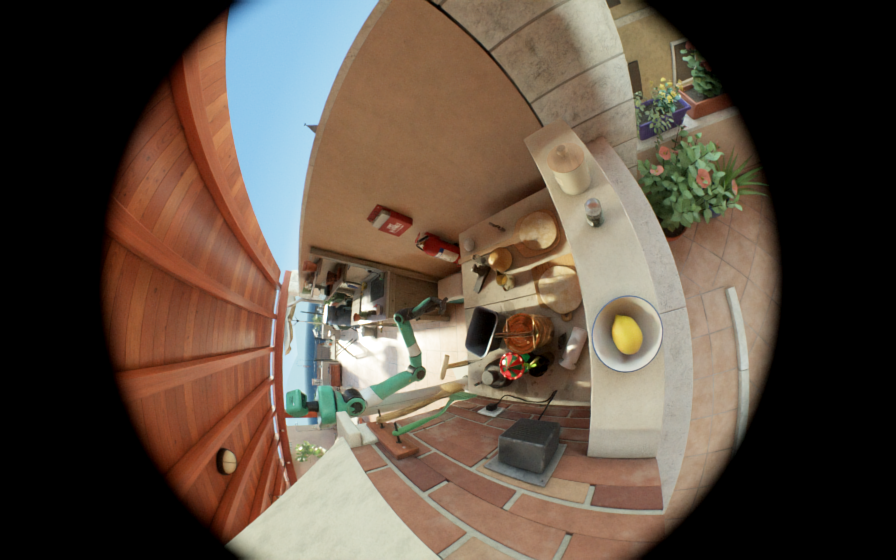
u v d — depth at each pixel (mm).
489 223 913
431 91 457
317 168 713
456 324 2239
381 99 466
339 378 6331
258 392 1553
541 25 187
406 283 2101
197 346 594
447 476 268
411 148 698
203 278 622
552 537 75
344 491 207
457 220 1255
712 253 484
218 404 701
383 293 1895
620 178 465
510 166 794
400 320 966
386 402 999
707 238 519
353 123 540
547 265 697
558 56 269
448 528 129
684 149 302
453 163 791
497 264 845
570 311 587
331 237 1346
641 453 138
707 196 274
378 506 173
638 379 207
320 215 1066
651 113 332
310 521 120
